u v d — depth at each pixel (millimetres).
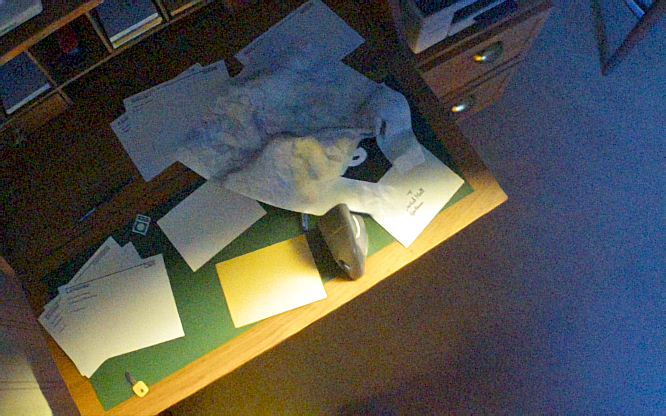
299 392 1620
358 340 1662
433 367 1641
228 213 984
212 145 1010
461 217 989
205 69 1057
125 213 985
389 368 1641
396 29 1053
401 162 1002
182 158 1006
